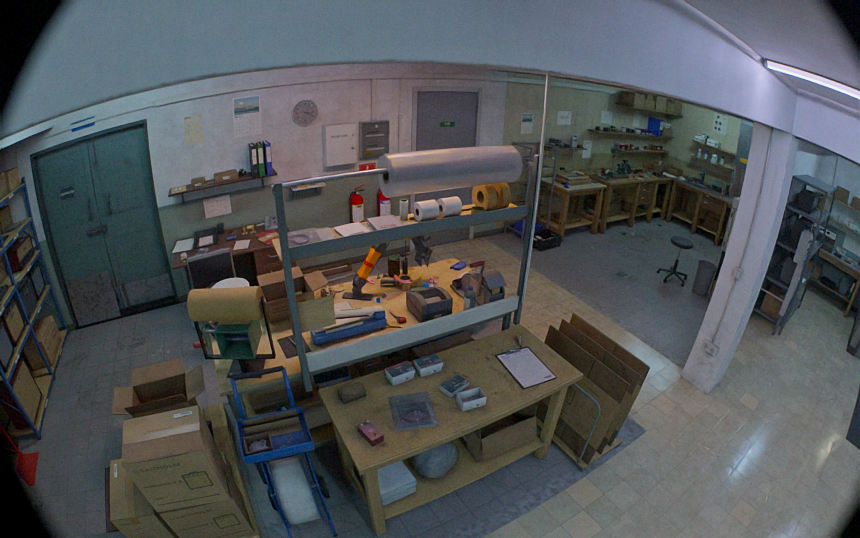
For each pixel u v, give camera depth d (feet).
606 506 7.537
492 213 7.532
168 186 11.723
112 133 10.011
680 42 3.497
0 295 6.471
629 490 7.852
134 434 4.799
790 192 12.260
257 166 12.374
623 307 14.744
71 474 6.277
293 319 6.296
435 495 7.238
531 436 8.180
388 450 5.878
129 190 11.182
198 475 5.008
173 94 10.504
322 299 6.559
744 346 12.484
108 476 6.684
